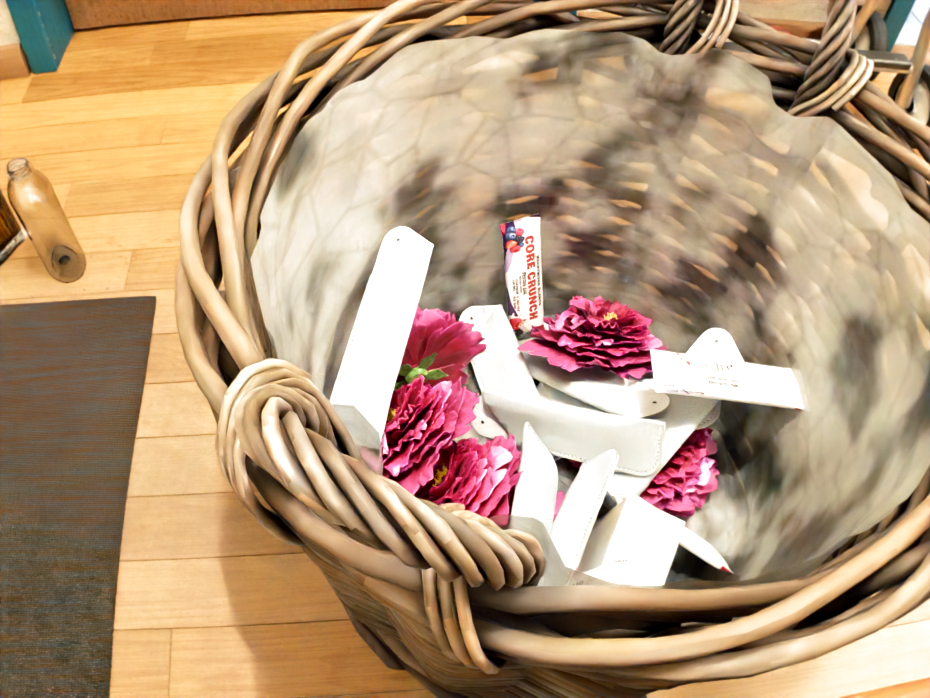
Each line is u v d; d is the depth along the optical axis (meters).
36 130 1.088
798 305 0.650
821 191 0.592
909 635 0.709
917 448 0.428
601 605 0.307
